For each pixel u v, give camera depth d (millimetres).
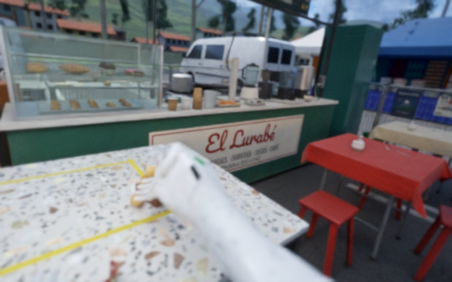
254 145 2408
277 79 2871
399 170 1486
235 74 2317
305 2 2659
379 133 2701
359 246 1820
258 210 813
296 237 752
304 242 1808
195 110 1848
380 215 2249
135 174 982
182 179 434
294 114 2707
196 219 386
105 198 803
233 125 2148
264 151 2539
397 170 1483
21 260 551
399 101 3580
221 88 4767
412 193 1375
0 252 568
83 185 868
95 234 642
